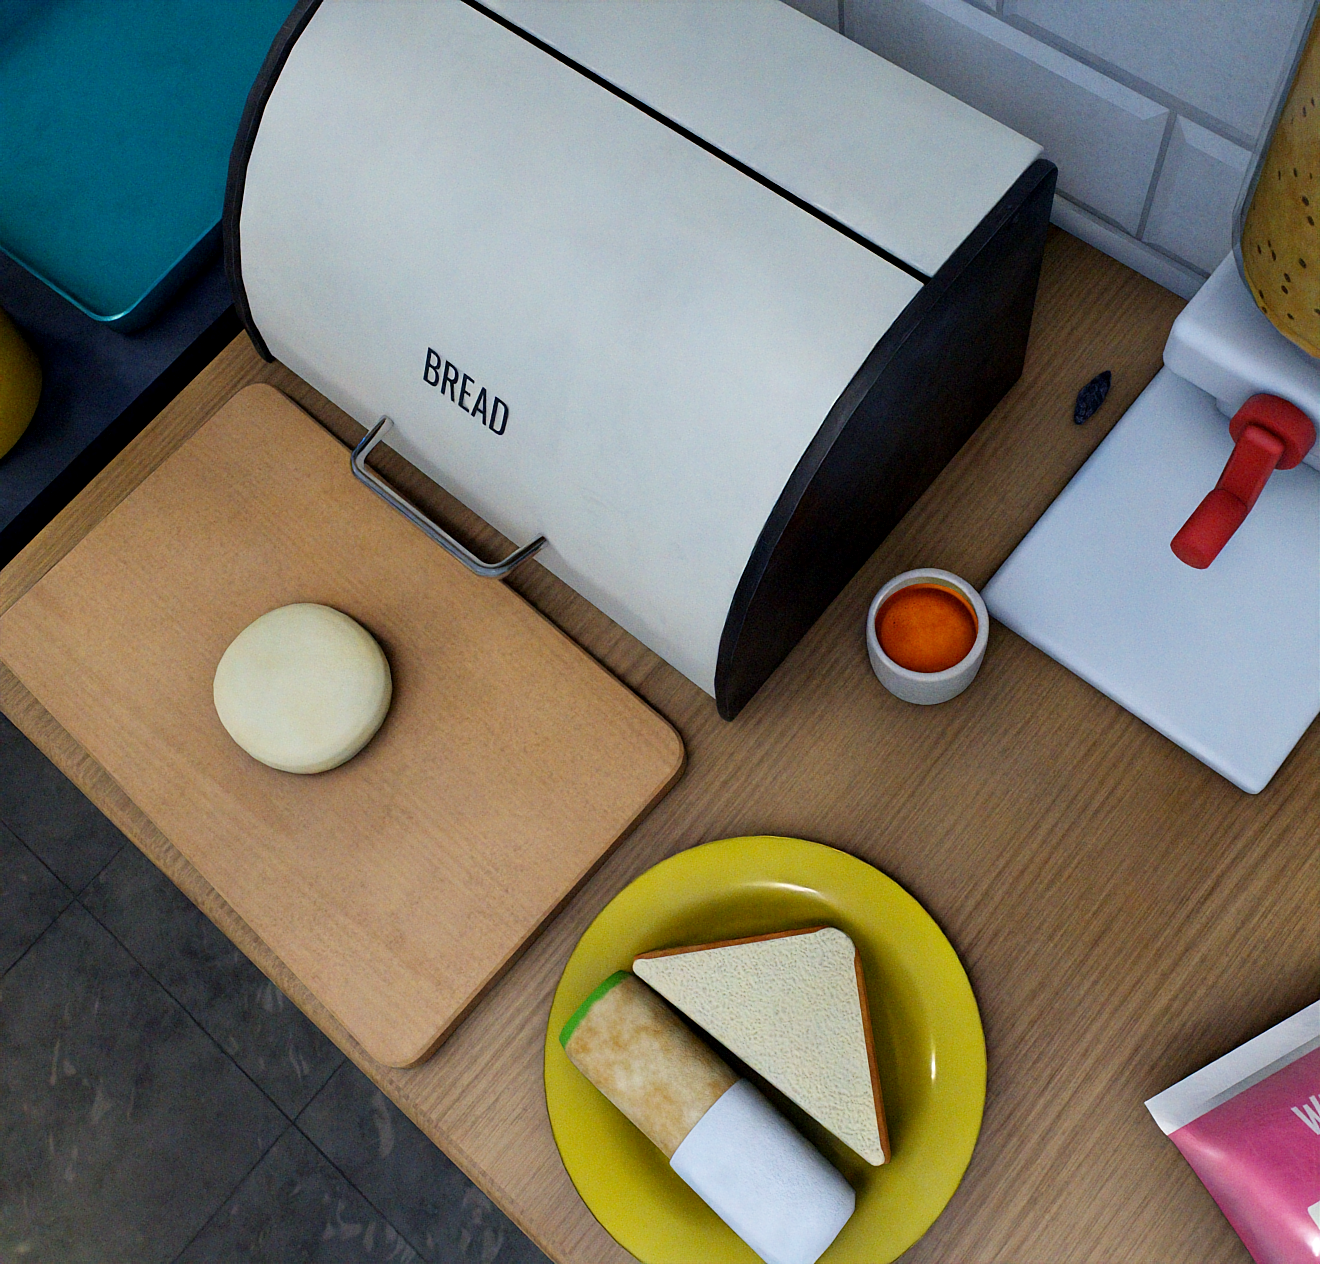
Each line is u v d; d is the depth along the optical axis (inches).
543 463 27.75
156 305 34.50
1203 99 26.79
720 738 29.25
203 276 35.33
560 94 26.91
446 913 27.92
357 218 28.48
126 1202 62.44
